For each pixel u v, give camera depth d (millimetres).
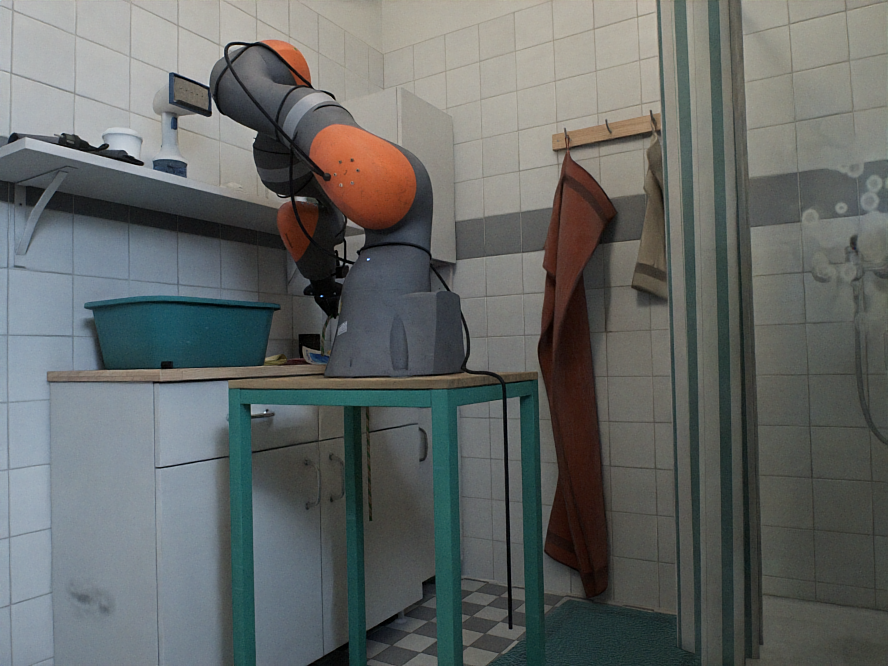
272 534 1545
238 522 1191
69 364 1570
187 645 1332
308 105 1283
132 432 1347
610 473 2203
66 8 1591
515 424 2387
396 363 1168
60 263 1560
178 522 1329
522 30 2402
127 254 1712
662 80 1489
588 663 1731
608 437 2208
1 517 1423
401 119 2233
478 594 2294
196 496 1369
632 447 2165
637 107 2177
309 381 1115
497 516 2417
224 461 1435
